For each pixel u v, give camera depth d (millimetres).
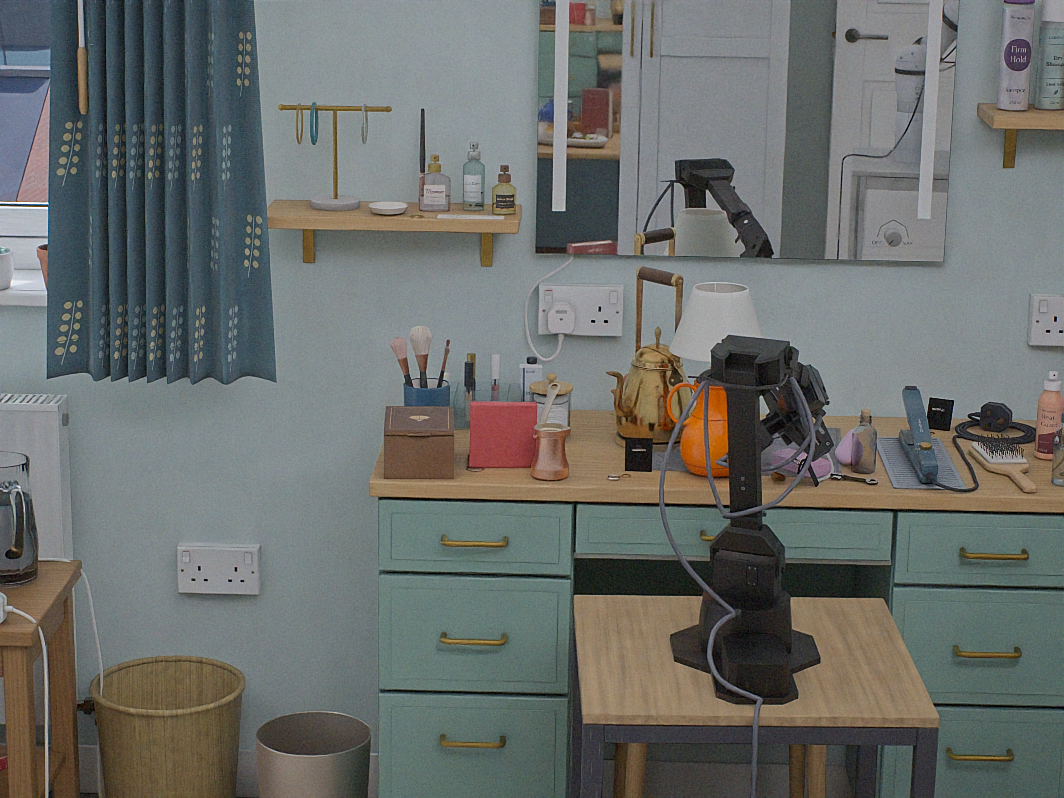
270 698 4180
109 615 4150
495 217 3796
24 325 4020
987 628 3591
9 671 3669
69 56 3752
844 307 3964
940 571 3570
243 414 4047
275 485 4078
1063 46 3755
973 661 3606
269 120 3915
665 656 3188
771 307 3968
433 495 3564
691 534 3569
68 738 4008
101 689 4024
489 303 3983
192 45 3707
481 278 3972
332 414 4042
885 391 3999
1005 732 3634
